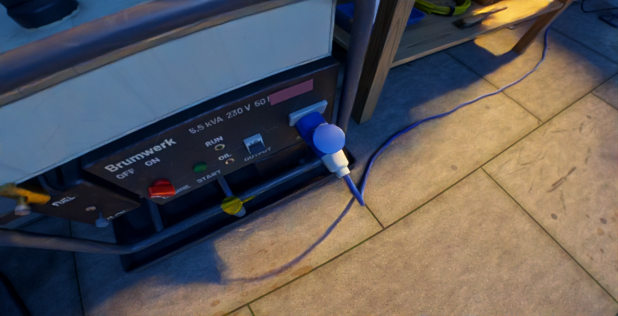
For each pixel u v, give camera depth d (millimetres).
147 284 606
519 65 1033
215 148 427
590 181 722
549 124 850
